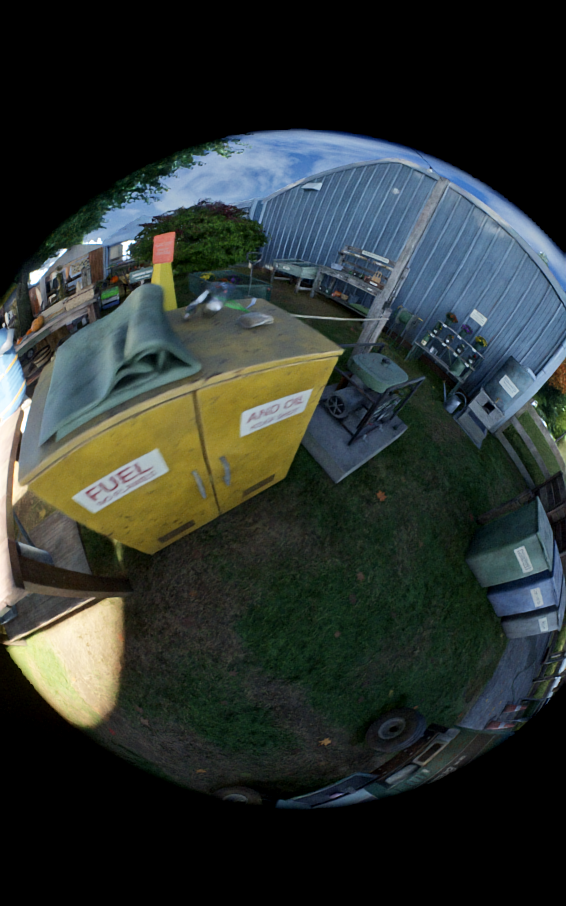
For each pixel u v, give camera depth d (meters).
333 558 1.182
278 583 1.041
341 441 1.461
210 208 1.560
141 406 0.315
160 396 0.332
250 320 0.501
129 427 0.328
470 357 2.352
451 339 2.535
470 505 1.741
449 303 2.366
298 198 2.354
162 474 0.511
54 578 0.278
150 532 0.700
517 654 0.854
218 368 0.400
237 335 0.490
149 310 0.298
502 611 1.093
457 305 2.268
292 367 0.519
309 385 0.642
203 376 0.378
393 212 1.614
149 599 0.795
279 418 0.694
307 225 3.011
